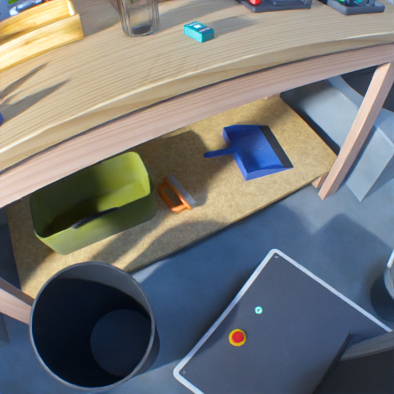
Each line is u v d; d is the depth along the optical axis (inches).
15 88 15.77
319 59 20.05
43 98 14.87
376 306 38.95
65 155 16.59
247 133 49.83
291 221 49.03
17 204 44.43
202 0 20.92
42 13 19.34
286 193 43.71
